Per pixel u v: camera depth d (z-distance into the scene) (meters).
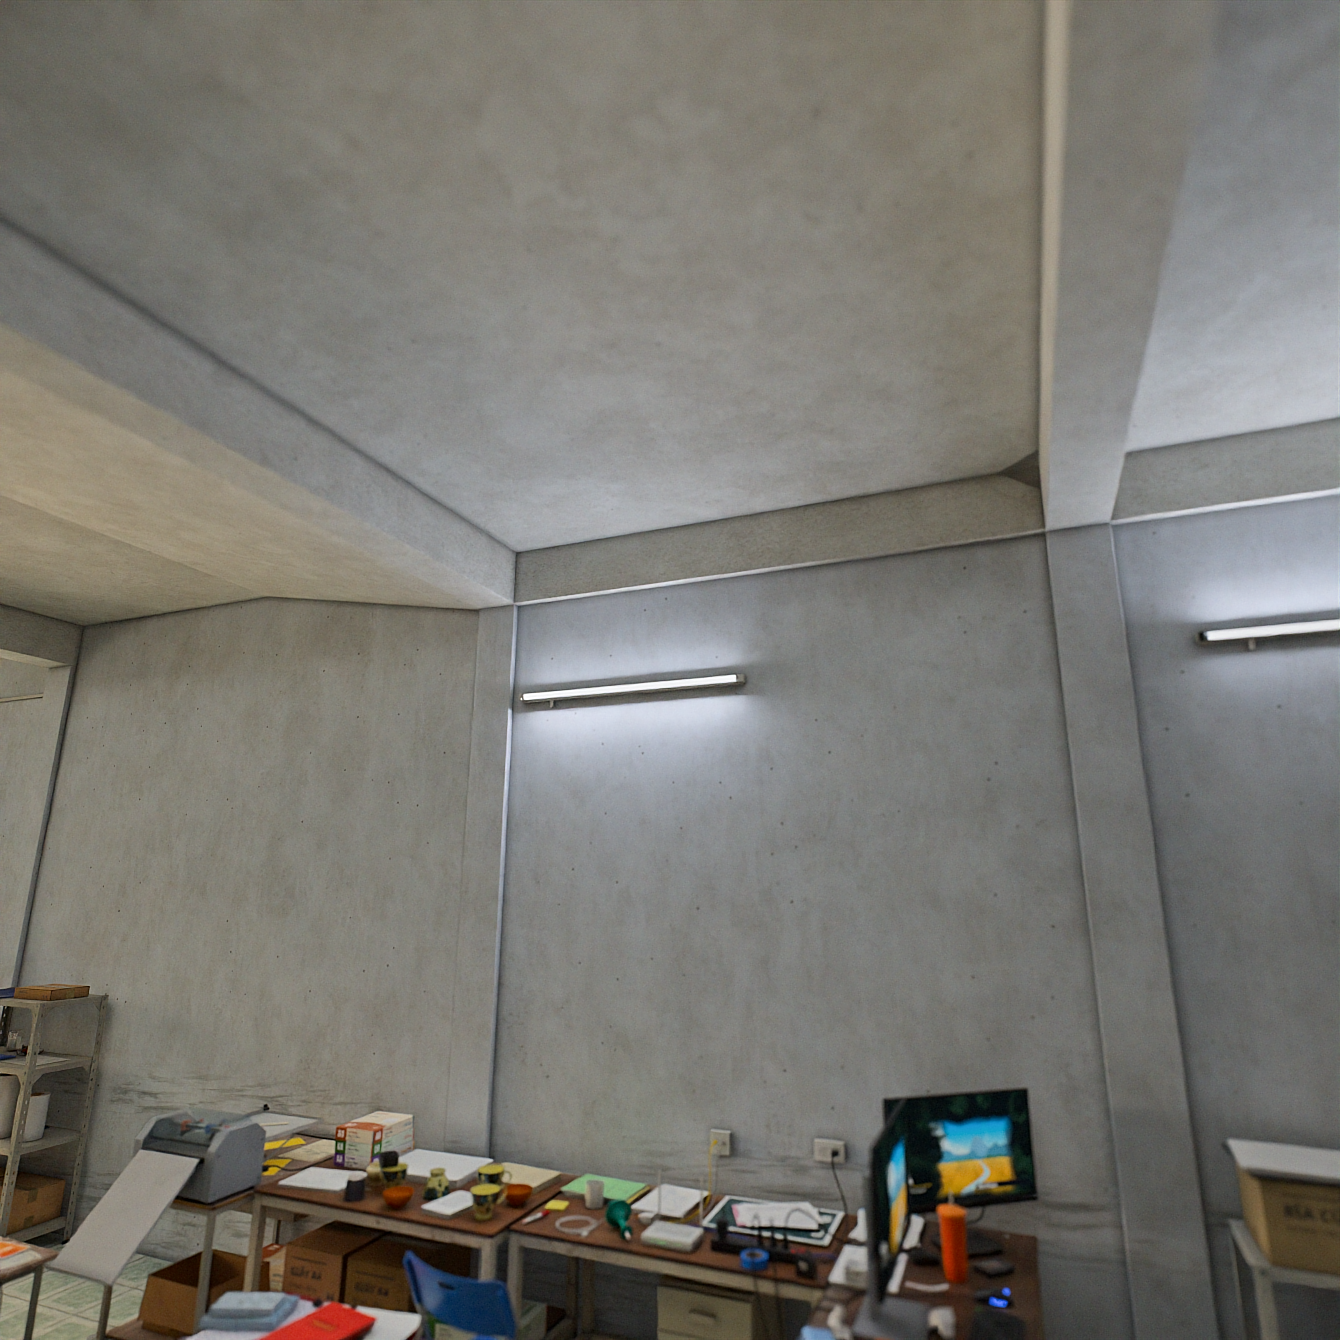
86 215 2.355
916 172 2.196
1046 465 3.204
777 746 3.944
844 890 3.678
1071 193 1.881
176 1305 3.503
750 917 3.808
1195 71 1.598
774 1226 3.151
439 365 3.027
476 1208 3.259
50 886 5.653
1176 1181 2.977
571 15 1.804
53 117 2.053
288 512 3.532
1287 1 1.767
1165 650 3.413
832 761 3.829
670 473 3.812
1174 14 1.494
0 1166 5.235
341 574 4.500
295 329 2.835
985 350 2.923
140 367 2.719
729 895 3.868
